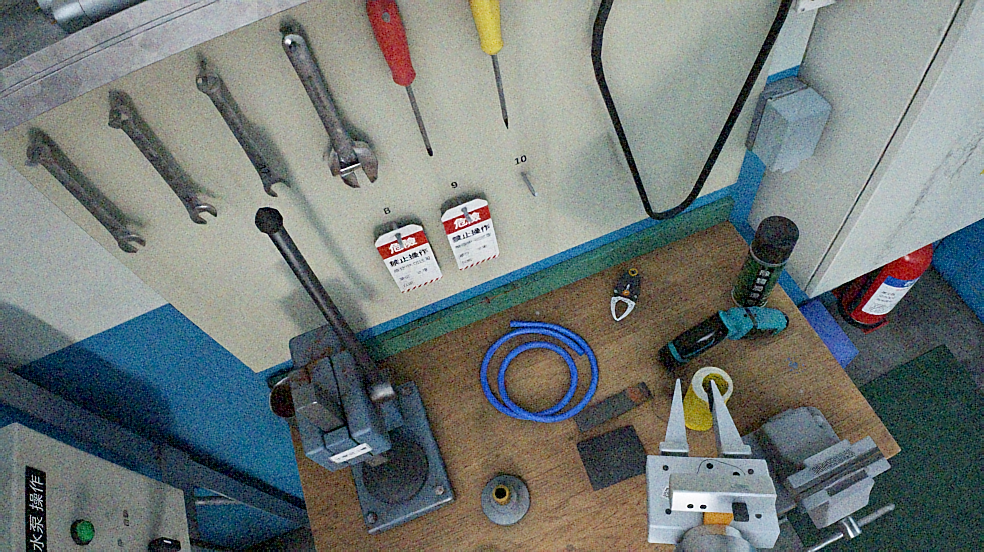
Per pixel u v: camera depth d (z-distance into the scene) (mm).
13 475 532
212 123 591
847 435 915
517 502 915
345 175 671
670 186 999
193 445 1140
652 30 707
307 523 1538
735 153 990
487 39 592
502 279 1067
